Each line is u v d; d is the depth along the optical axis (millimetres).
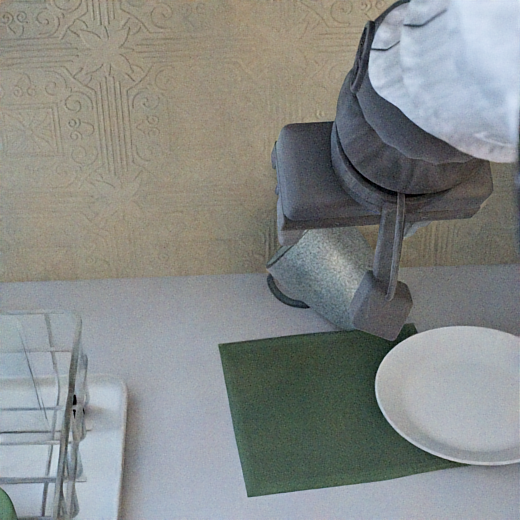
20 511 849
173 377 987
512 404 945
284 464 895
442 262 1122
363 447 911
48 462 867
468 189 559
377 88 426
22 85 976
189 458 904
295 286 1000
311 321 1051
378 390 939
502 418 931
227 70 980
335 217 572
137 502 863
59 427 925
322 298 995
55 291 1093
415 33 343
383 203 526
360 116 482
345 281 985
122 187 1048
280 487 874
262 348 1017
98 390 967
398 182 505
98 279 1109
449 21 269
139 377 987
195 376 988
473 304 1070
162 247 1092
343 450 908
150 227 1077
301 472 888
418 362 986
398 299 512
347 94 479
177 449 912
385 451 906
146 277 1114
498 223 1097
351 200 551
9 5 929
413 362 984
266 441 917
